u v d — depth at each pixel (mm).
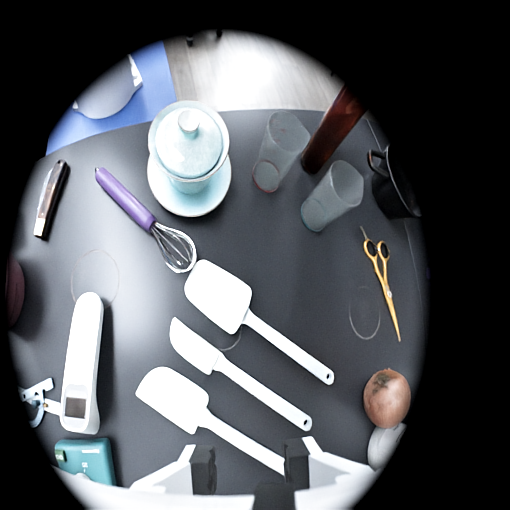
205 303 255
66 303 246
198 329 265
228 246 283
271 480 257
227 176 274
